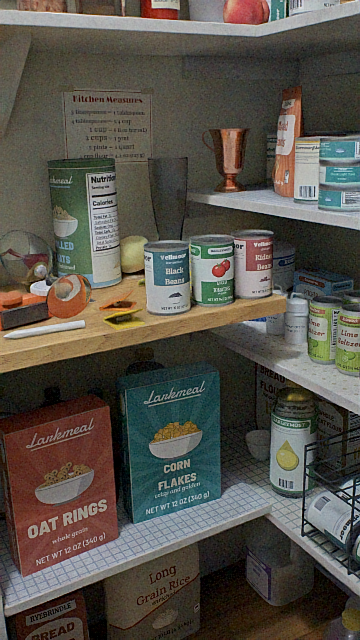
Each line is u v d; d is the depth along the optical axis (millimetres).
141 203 1351
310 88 1449
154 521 1217
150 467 1190
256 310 1073
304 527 1231
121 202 1327
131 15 1235
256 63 1383
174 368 1213
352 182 961
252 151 1460
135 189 1335
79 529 1115
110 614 1404
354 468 1409
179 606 1464
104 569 1090
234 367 1601
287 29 983
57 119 1214
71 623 1304
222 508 1252
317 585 1657
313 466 1306
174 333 1000
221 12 1228
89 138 1254
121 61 1249
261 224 1528
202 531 1184
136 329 962
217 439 1241
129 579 1371
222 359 1575
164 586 1423
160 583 1414
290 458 1284
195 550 1464
